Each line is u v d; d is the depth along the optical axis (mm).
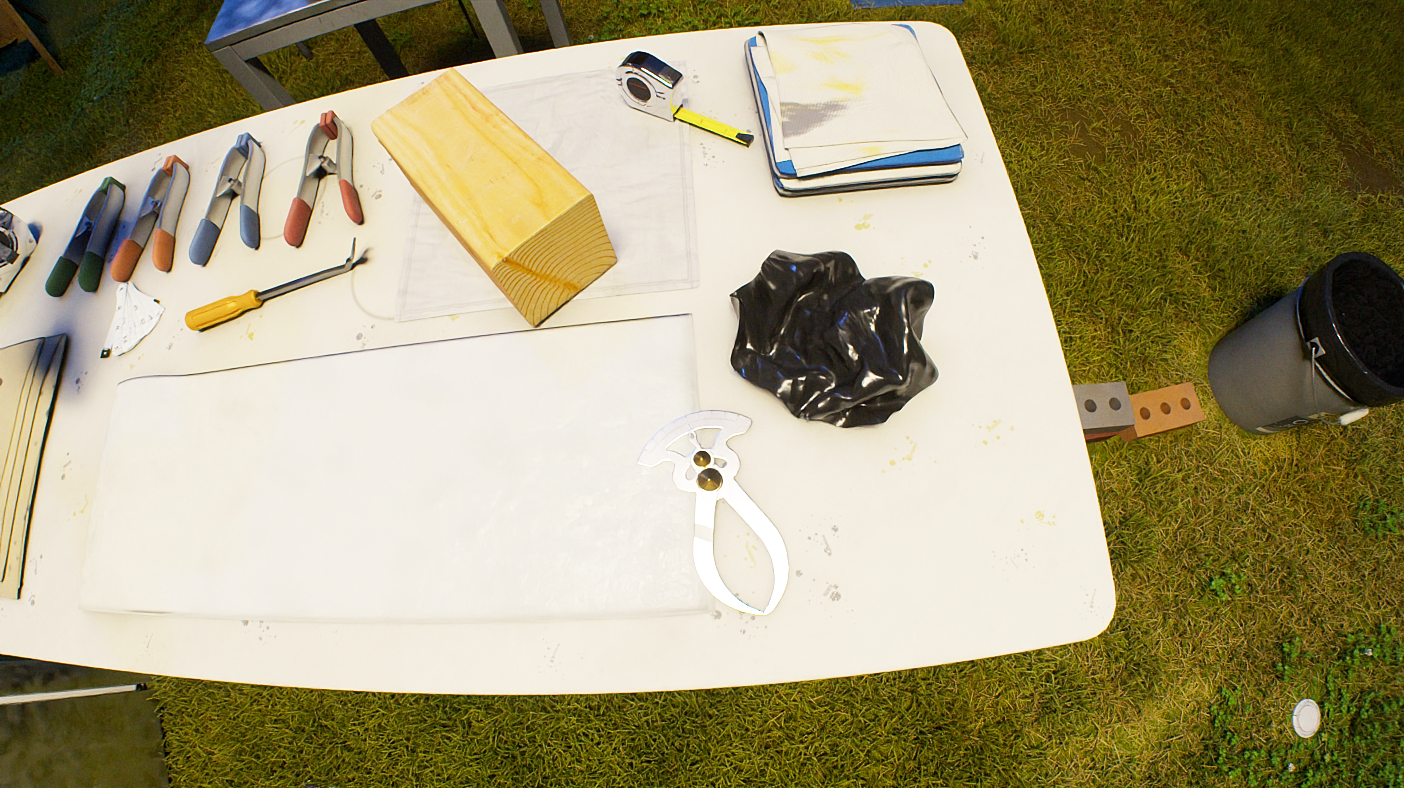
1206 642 979
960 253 451
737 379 426
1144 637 974
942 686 988
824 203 469
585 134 502
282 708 1029
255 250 488
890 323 381
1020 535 383
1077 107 1405
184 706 1010
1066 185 1336
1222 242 1252
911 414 412
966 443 404
